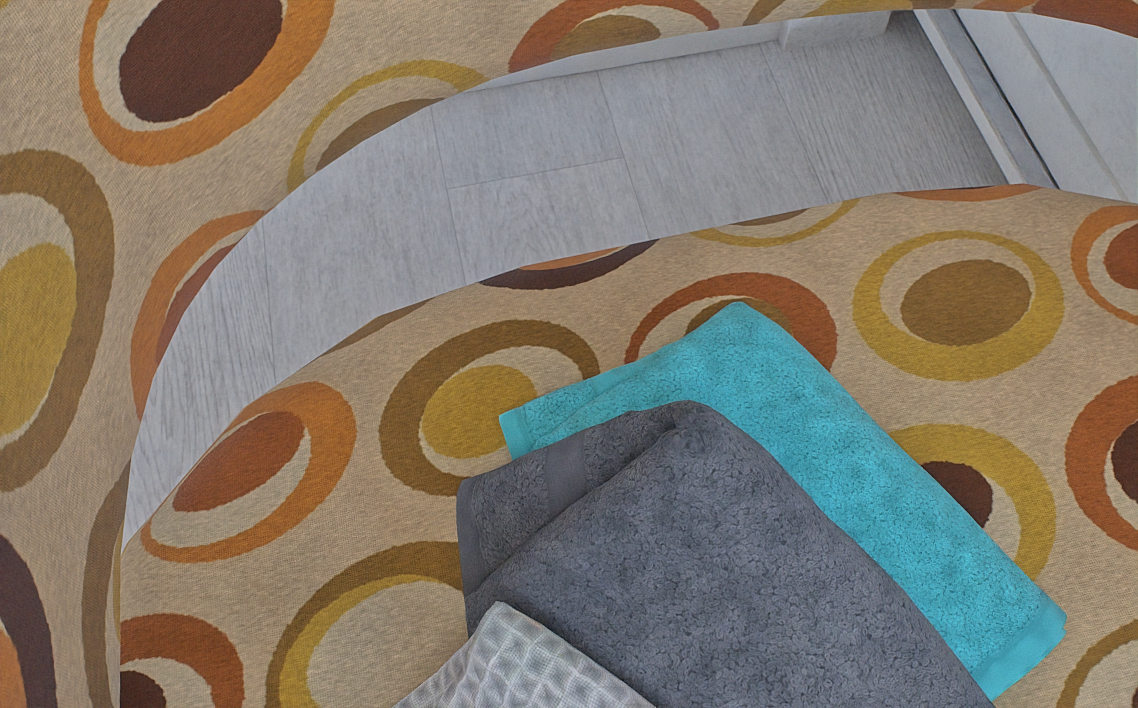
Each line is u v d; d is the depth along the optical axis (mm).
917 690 335
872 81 1112
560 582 352
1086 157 883
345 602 399
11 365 270
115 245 322
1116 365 448
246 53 345
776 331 425
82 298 308
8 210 268
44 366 287
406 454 432
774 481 343
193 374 934
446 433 436
